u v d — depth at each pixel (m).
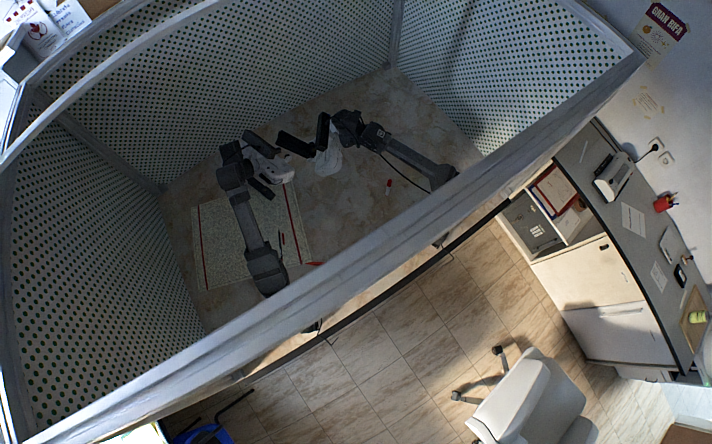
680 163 0.884
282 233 1.130
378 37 1.271
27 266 0.340
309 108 1.378
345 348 1.690
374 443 1.459
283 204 1.185
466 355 1.658
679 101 0.762
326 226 1.153
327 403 1.559
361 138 0.739
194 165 1.262
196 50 0.808
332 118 0.760
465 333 1.711
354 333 1.725
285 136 0.837
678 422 1.195
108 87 0.678
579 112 0.326
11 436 0.149
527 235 1.768
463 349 1.673
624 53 0.450
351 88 1.428
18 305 0.283
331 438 1.472
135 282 0.728
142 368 0.547
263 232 1.140
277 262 0.680
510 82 0.897
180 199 1.201
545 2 0.585
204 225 1.151
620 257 1.027
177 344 0.765
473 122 1.215
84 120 0.690
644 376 1.215
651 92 0.885
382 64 1.466
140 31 0.617
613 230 1.022
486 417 1.055
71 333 0.387
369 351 1.683
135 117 0.844
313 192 1.208
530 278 1.831
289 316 0.237
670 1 0.567
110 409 0.197
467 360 1.645
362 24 1.145
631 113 1.052
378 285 1.068
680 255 0.960
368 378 1.620
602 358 1.386
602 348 1.362
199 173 1.250
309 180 1.229
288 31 0.975
